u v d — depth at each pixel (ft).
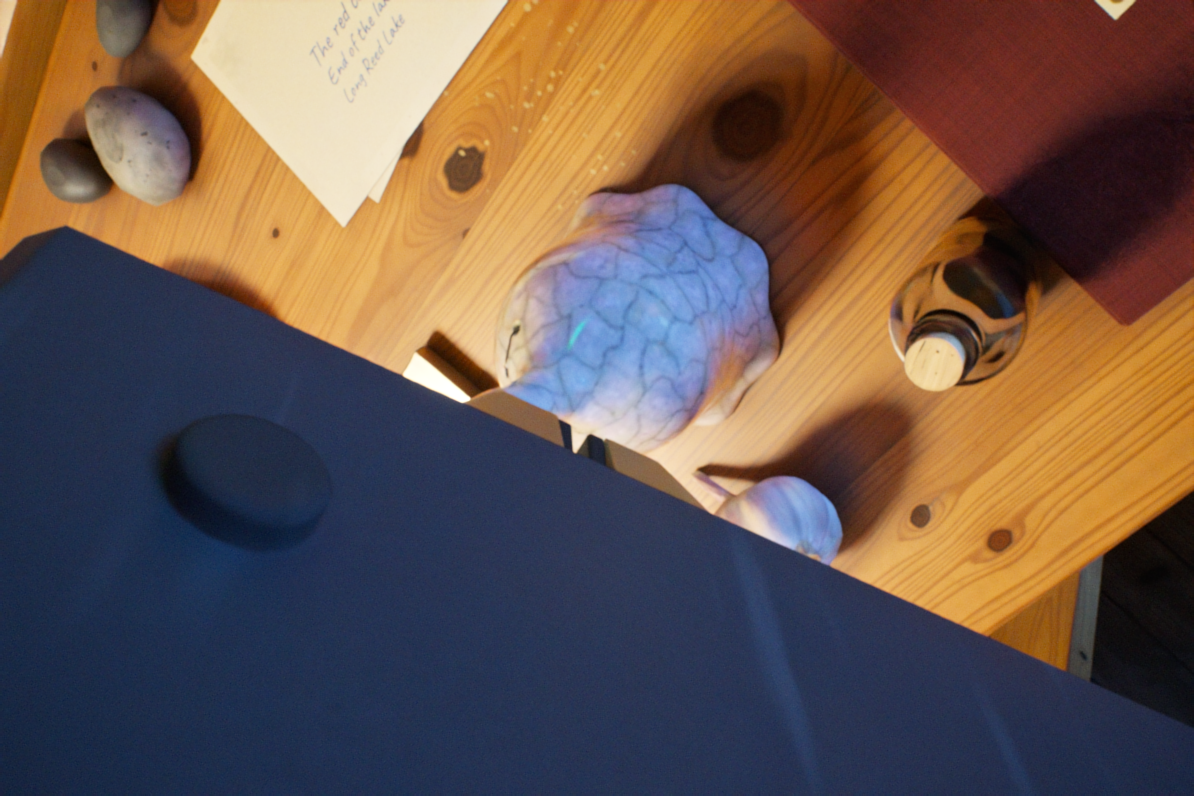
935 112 1.126
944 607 1.424
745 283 1.337
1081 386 1.246
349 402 0.166
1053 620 2.746
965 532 1.373
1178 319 1.176
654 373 1.201
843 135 1.260
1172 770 0.212
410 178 1.545
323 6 1.497
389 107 1.510
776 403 1.422
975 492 1.348
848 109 1.247
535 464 0.180
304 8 1.512
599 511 0.179
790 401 1.413
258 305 1.764
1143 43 1.023
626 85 1.353
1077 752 0.198
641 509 0.186
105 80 1.731
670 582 0.173
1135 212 1.078
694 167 1.354
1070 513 1.305
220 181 1.703
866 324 1.330
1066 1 1.038
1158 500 1.255
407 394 0.177
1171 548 4.077
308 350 0.172
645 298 1.201
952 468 1.349
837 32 1.139
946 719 0.183
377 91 1.509
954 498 1.363
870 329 1.330
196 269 1.796
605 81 1.364
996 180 1.124
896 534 1.416
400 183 1.556
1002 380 1.283
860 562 1.454
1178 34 1.009
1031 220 1.123
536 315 1.215
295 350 0.170
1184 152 1.041
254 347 0.165
